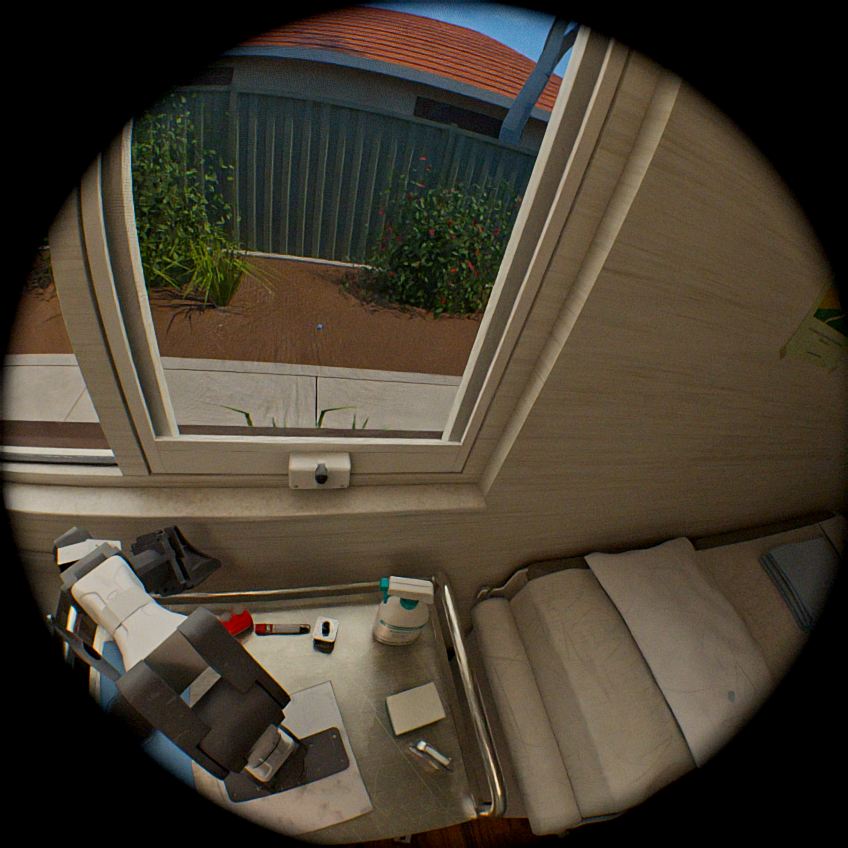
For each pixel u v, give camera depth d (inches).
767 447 35.96
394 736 23.82
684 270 19.08
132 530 23.74
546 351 22.48
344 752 21.84
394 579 23.99
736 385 27.22
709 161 15.05
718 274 19.67
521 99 13.93
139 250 14.62
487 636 36.34
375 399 23.15
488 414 25.74
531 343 22.35
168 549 20.11
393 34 11.52
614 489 33.66
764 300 21.74
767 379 27.69
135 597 12.36
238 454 23.52
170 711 9.41
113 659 22.31
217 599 32.34
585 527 37.74
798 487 47.82
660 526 42.64
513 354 22.72
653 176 15.28
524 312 20.95
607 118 14.77
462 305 20.07
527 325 21.41
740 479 39.57
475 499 29.49
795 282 21.18
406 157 14.75
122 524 23.13
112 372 17.67
